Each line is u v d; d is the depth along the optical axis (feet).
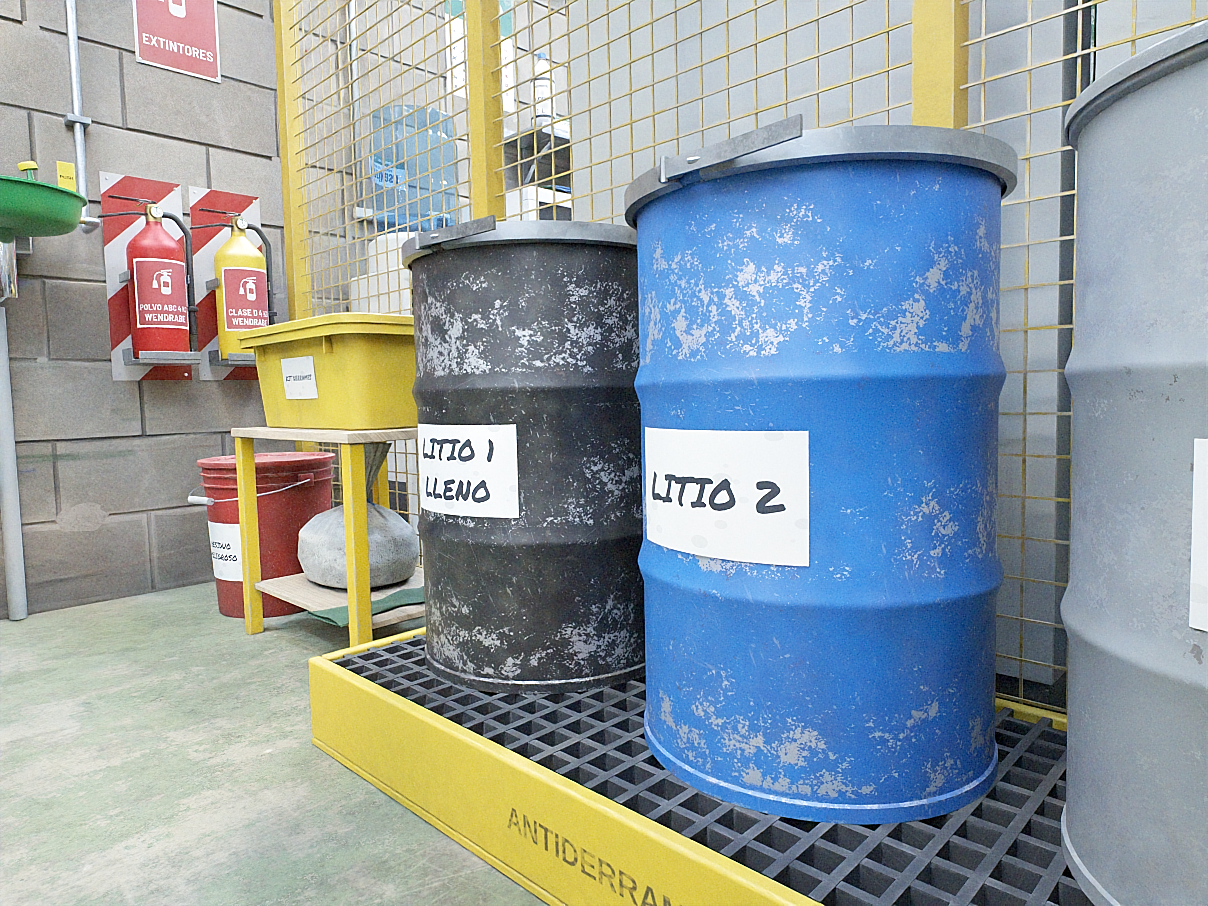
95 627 5.700
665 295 2.381
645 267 2.512
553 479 3.102
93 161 6.305
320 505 6.067
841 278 2.068
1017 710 2.899
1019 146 3.307
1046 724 2.766
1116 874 1.737
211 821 3.020
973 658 2.249
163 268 6.262
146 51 6.548
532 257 3.038
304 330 4.538
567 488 3.114
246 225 6.831
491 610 3.170
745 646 2.232
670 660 2.465
